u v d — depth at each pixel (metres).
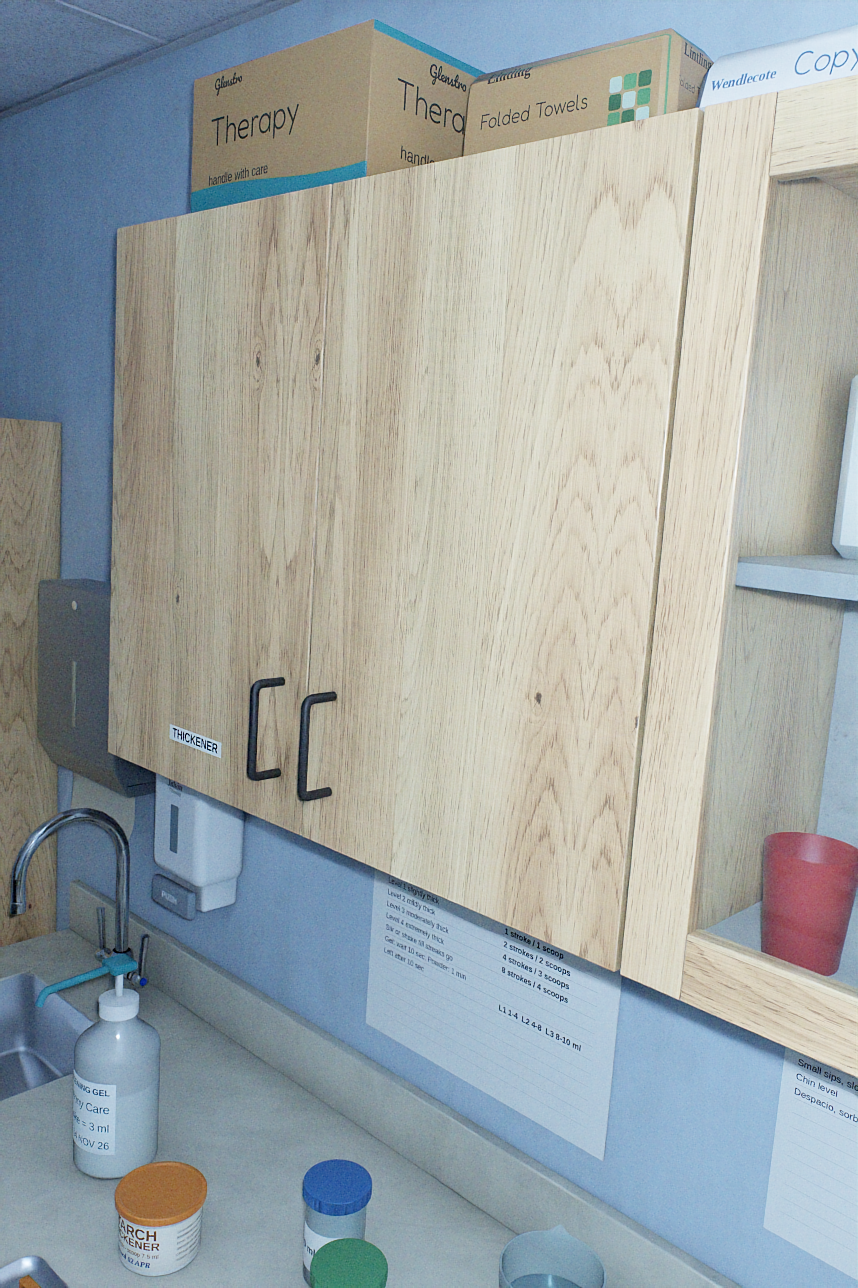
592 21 1.192
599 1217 1.272
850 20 0.999
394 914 1.512
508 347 0.897
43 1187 1.398
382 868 1.050
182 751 1.283
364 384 1.021
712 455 0.774
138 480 1.310
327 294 1.053
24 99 2.057
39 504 2.073
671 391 0.795
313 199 1.054
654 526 0.812
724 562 0.773
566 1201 1.306
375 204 0.995
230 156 1.203
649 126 0.792
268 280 1.110
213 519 1.207
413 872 1.020
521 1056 1.365
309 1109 1.605
